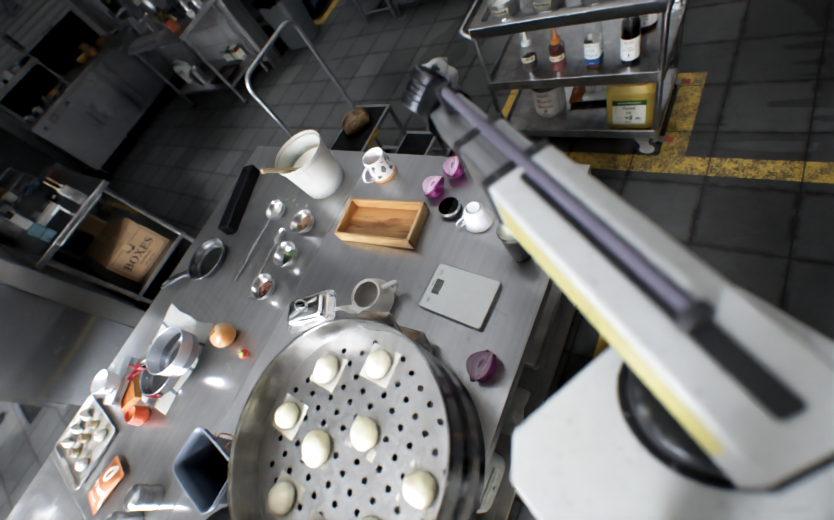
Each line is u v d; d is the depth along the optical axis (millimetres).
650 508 386
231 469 846
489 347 949
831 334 1266
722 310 308
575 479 424
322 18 4481
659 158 1820
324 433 861
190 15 3695
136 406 1362
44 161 5121
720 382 288
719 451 295
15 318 2313
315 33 4267
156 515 1166
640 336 325
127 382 1499
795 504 345
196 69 4416
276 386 976
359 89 3352
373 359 873
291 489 833
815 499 341
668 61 1445
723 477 362
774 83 1742
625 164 1884
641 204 1755
